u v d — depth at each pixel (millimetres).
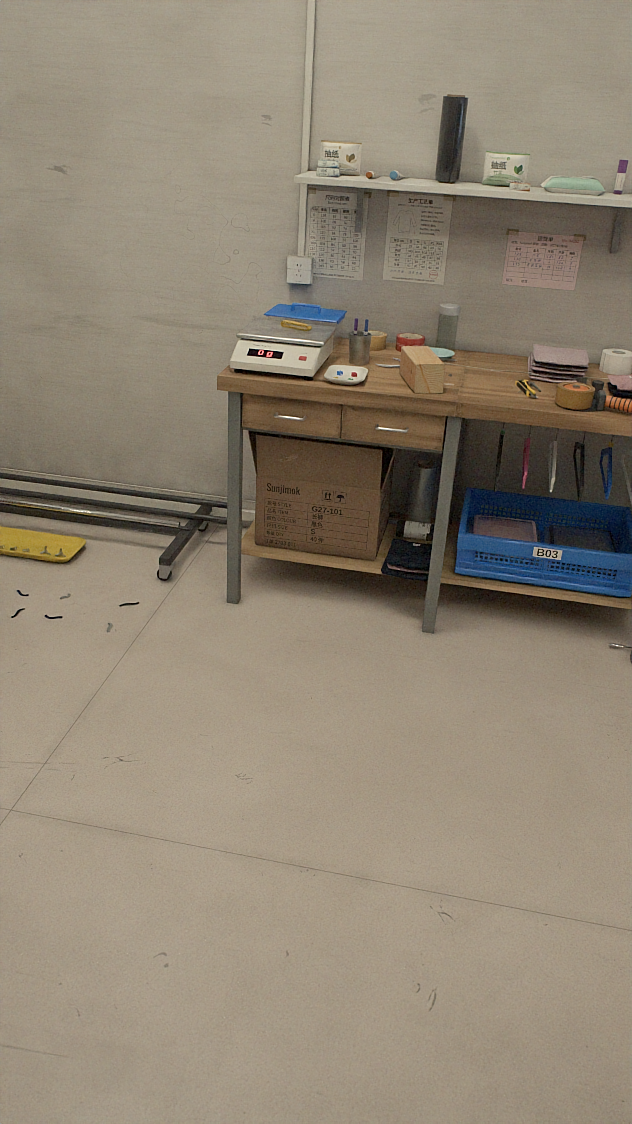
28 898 2024
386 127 3003
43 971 1863
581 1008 1850
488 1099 1673
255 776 2415
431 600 3036
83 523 3531
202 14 2966
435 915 2039
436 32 2856
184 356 3492
